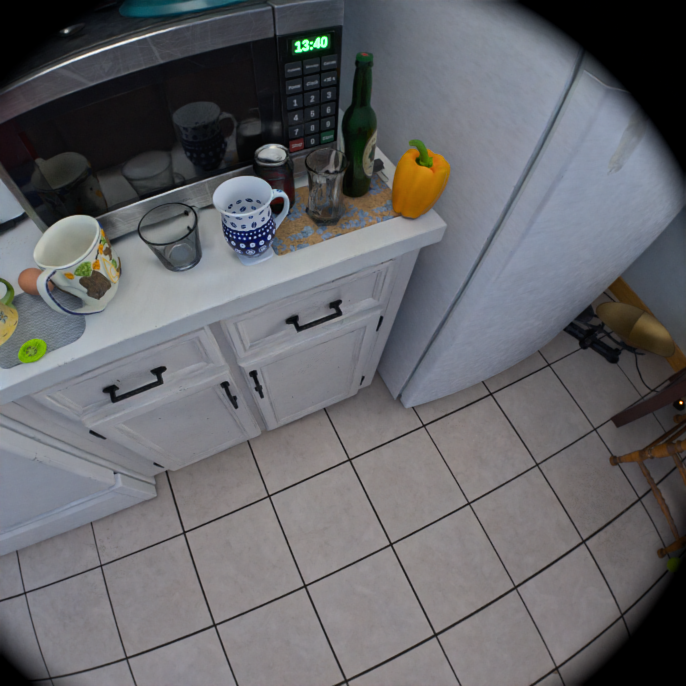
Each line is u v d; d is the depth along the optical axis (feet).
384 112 2.489
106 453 3.026
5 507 2.627
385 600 3.724
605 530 3.928
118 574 3.846
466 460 4.360
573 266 2.375
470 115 1.808
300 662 3.473
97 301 1.749
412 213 1.939
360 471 4.328
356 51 2.446
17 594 3.702
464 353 3.235
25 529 3.315
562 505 4.088
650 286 4.803
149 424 2.812
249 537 4.027
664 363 4.874
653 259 4.603
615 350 4.872
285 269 1.879
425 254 2.766
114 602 3.716
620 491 4.118
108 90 1.331
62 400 2.039
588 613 3.538
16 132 1.284
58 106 1.288
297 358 2.902
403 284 2.673
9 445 1.984
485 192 1.957
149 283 1.855
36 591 3.730
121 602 3.718
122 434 2.706
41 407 2.098
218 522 4.100
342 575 3.844
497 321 2.802
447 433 4.510
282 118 1.776
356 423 4.585
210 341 2.167
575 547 3.872
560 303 3.006
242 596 3.762
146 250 1.956
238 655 3.504
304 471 4.338
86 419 2.412
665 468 4.204
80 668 3.387
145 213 1.902
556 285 2.570
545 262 2.177
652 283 4.755
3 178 1.406
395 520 4.083
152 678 3.384
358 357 3.362
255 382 2.698
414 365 3.696
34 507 2.872
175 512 4.149
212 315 1.839
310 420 4.611
